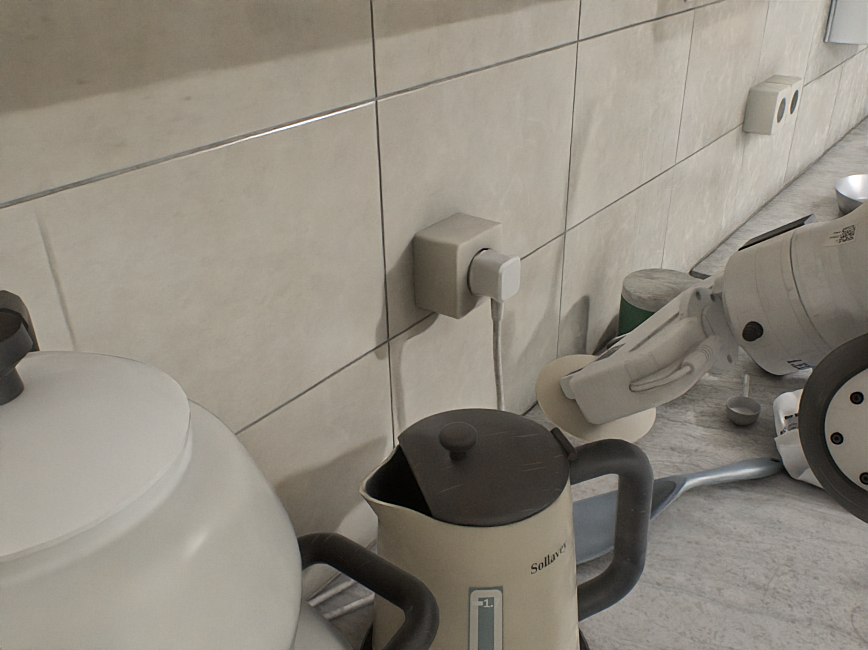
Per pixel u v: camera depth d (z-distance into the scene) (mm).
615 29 836
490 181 726
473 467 489
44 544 158
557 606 506
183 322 492
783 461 810
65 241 416
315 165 544
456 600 479
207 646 178
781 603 669
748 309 498
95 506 165
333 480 663
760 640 636
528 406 927
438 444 512
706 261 1288
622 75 879
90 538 168
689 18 981
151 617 168
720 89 1142
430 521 467
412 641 304
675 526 752
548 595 495
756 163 1394
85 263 428
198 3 438
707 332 551
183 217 470
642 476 543
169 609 171
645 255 1090
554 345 937
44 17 376
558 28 745
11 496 161
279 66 495
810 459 410
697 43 1025
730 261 524
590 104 839
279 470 604
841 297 462
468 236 648
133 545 172
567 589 514
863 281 450
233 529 191
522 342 868
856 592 678
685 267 1243
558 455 505
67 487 165
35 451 170
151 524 177
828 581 689
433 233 655
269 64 489
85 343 442
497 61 681
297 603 211
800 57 1426
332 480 662
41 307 415
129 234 445
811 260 474
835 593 677
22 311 257
